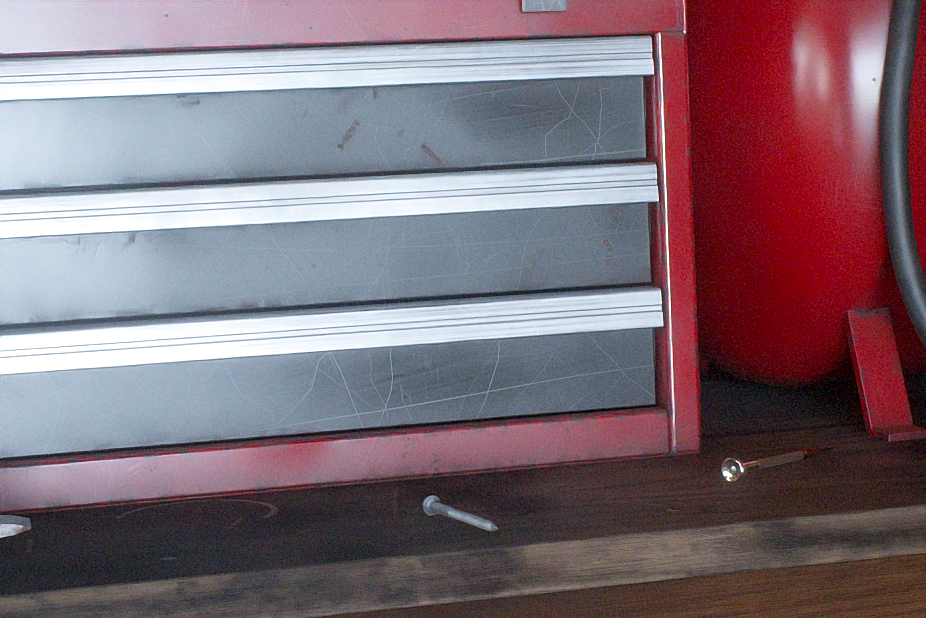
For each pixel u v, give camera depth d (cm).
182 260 83.3
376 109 84.8
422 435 85.2
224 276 83.7
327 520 77.1
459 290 86.3
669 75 86.7
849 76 87.9
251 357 84.3
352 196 83.7
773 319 95.1
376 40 83.4
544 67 85.1
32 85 80.0
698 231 96.8
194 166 83.1
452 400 86.6
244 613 68.6
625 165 86.6
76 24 80.3
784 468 84.0
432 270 86.0
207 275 83.6
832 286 91.9
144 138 82.5
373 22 83.3
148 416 83.4
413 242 85.6
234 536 74.8
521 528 74.0
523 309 85.8
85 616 67.3
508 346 87.1
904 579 76.9
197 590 68.1
